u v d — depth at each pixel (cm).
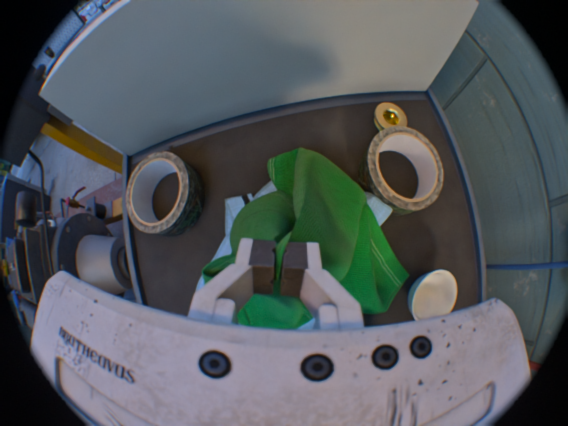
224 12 13.1
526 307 15.3
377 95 31.9
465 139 31.1
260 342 5.1
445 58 20.8
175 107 24.4
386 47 20.3
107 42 9.6
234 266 8.4
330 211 20.4
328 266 14.9
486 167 27.1
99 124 20.1
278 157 28.6
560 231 8.9
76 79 10.7
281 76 24.3
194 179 27.5
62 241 37.5
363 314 27.1
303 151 26.5
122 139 25.8
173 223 24.8
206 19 13.2
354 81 27.3
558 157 8.0
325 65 23.4
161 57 15.7
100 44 9.1
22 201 21.7
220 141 31.5
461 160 28.3
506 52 10.3
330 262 14.7
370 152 24.9
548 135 9.1
